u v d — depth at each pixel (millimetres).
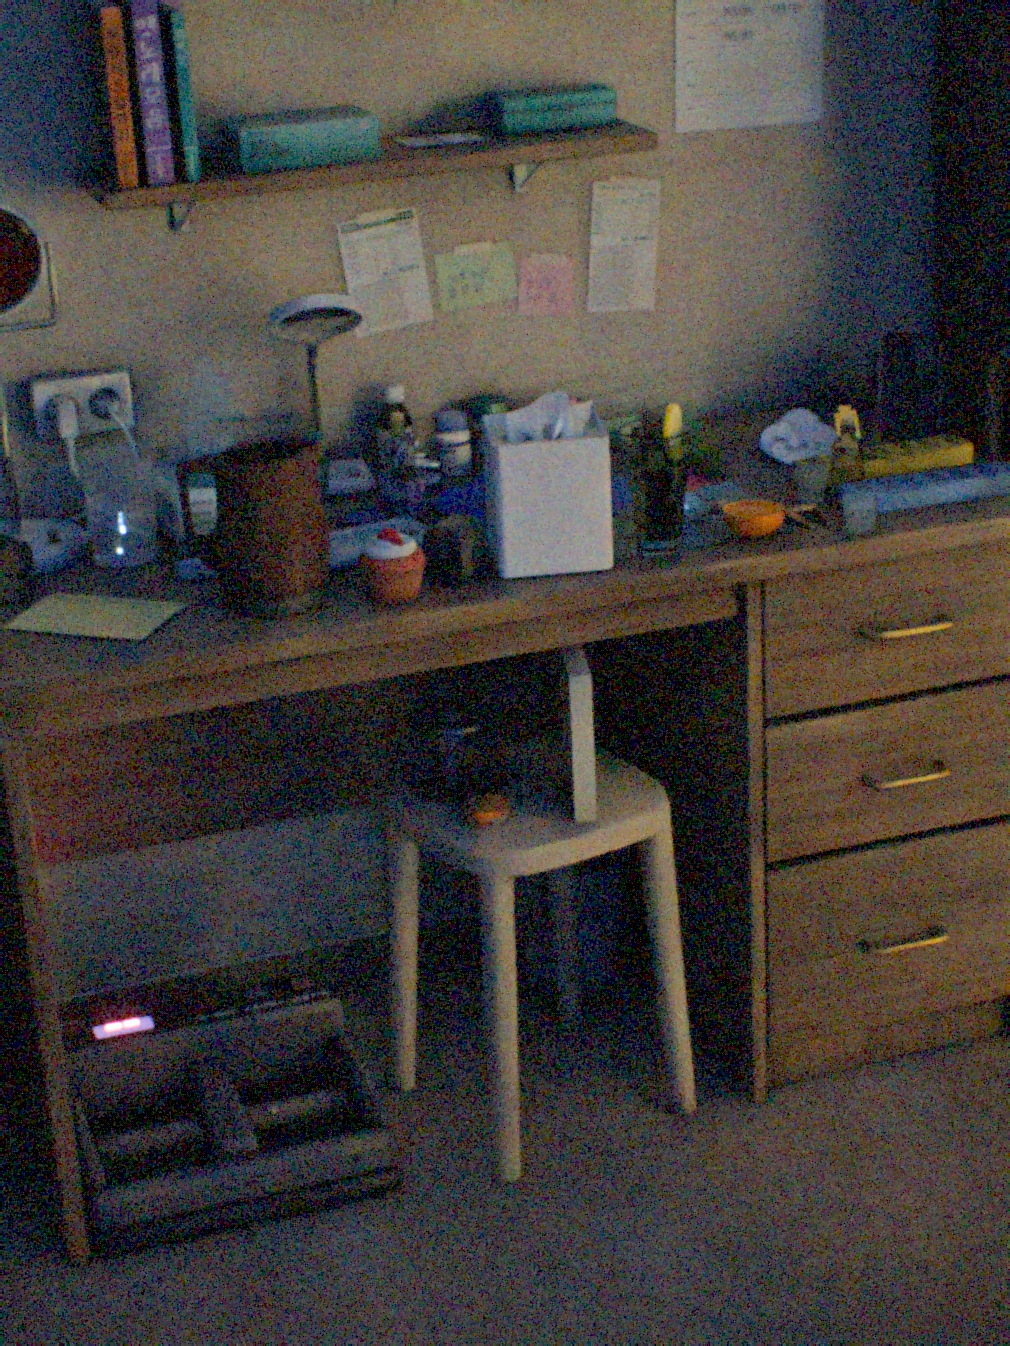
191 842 3338
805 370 3407
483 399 3226
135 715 2690
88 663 2625
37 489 3102
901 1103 3125
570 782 2946
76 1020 3117
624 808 2959
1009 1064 3199
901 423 3189
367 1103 3001
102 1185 2894
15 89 2930
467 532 2777
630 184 3227
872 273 3391
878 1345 2680
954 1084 3160
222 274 3088
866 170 3336
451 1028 3352
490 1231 2911
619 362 3310
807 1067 3183
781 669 2931
